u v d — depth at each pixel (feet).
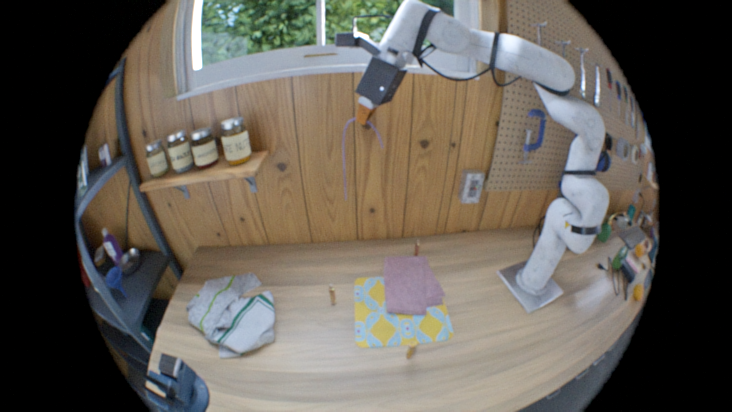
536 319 1.982
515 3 1.512
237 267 2.643
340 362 1.794
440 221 3.050
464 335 1.959
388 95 1.599
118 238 2.665
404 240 3.070
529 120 2.281
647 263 2.125
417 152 2.515
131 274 2.394
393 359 1.816
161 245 2.692
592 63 1.746
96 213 2.320
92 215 2.313
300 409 1.428
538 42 1.754
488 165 2.666
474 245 2.962
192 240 2.845
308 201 2.713
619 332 1.457
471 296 2.320
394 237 3.117
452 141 2.473
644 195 3.443
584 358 1.445
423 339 1.949
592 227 1.431
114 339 2.285
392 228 3.034
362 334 2.009
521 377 1.517
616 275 2.207
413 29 1.239
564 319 1.905
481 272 2.582
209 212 2.644
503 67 1.352
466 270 2.621
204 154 1.914
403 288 2.377
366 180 2.643
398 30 1.266
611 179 2.872
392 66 1.402
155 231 2.555
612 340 1.432
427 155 2.542
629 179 2.931
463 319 2.102
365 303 2.290
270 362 1.744
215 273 2.538
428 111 2.276
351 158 2.488
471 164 2.642
